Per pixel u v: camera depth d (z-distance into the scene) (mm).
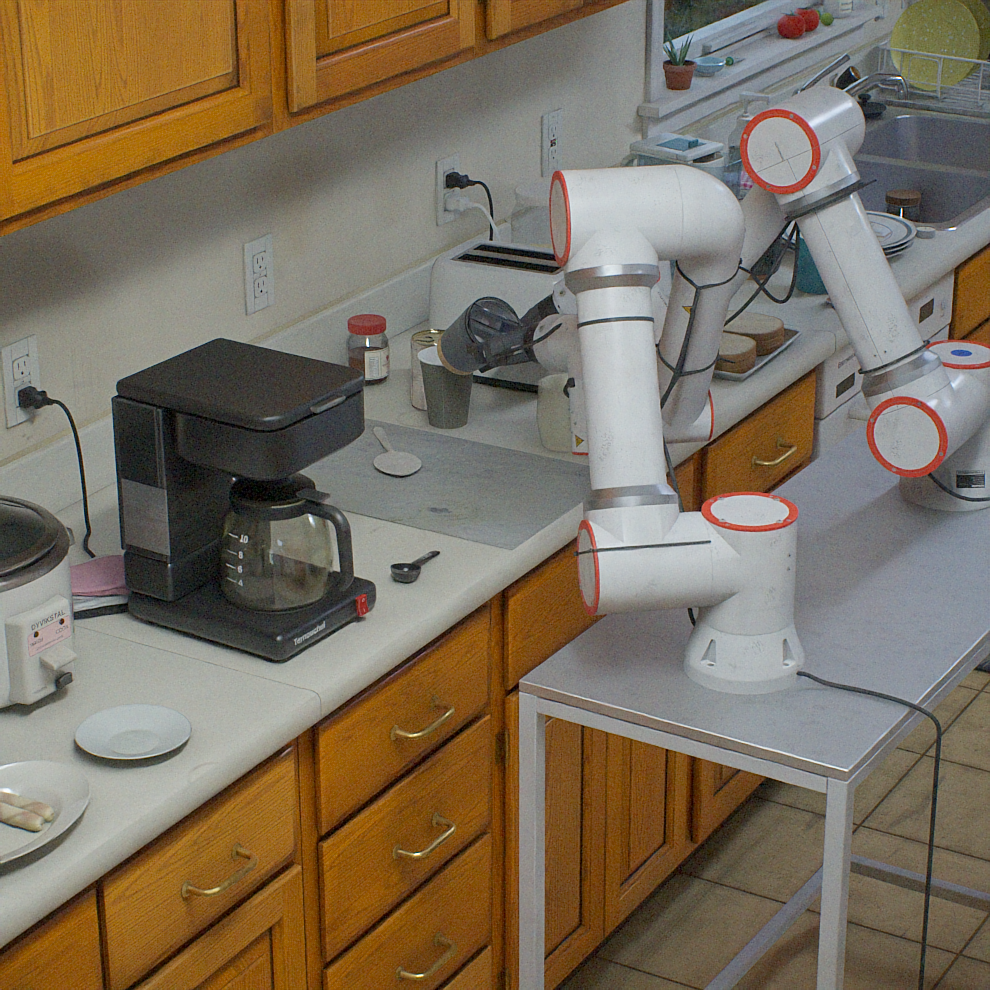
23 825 2673
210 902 2892
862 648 3146
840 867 2906
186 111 3069
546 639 3512
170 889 2815
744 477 4015
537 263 3925
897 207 5119
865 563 3386
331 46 3322
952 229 4744
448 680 3286
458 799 3376
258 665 3053
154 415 3019
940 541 3453
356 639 3119
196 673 3034
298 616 3079
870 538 3463
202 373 3063
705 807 4145
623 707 3000
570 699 3036
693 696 3026
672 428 3336
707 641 3043
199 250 3691
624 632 3190
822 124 3345
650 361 3002
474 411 3859
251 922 2978
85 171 2919
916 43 5668
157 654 3082
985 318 4918
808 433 4217
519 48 4389
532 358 3434
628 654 3132
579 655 3130
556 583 3505
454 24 3563
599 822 3789
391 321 4161
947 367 3490
